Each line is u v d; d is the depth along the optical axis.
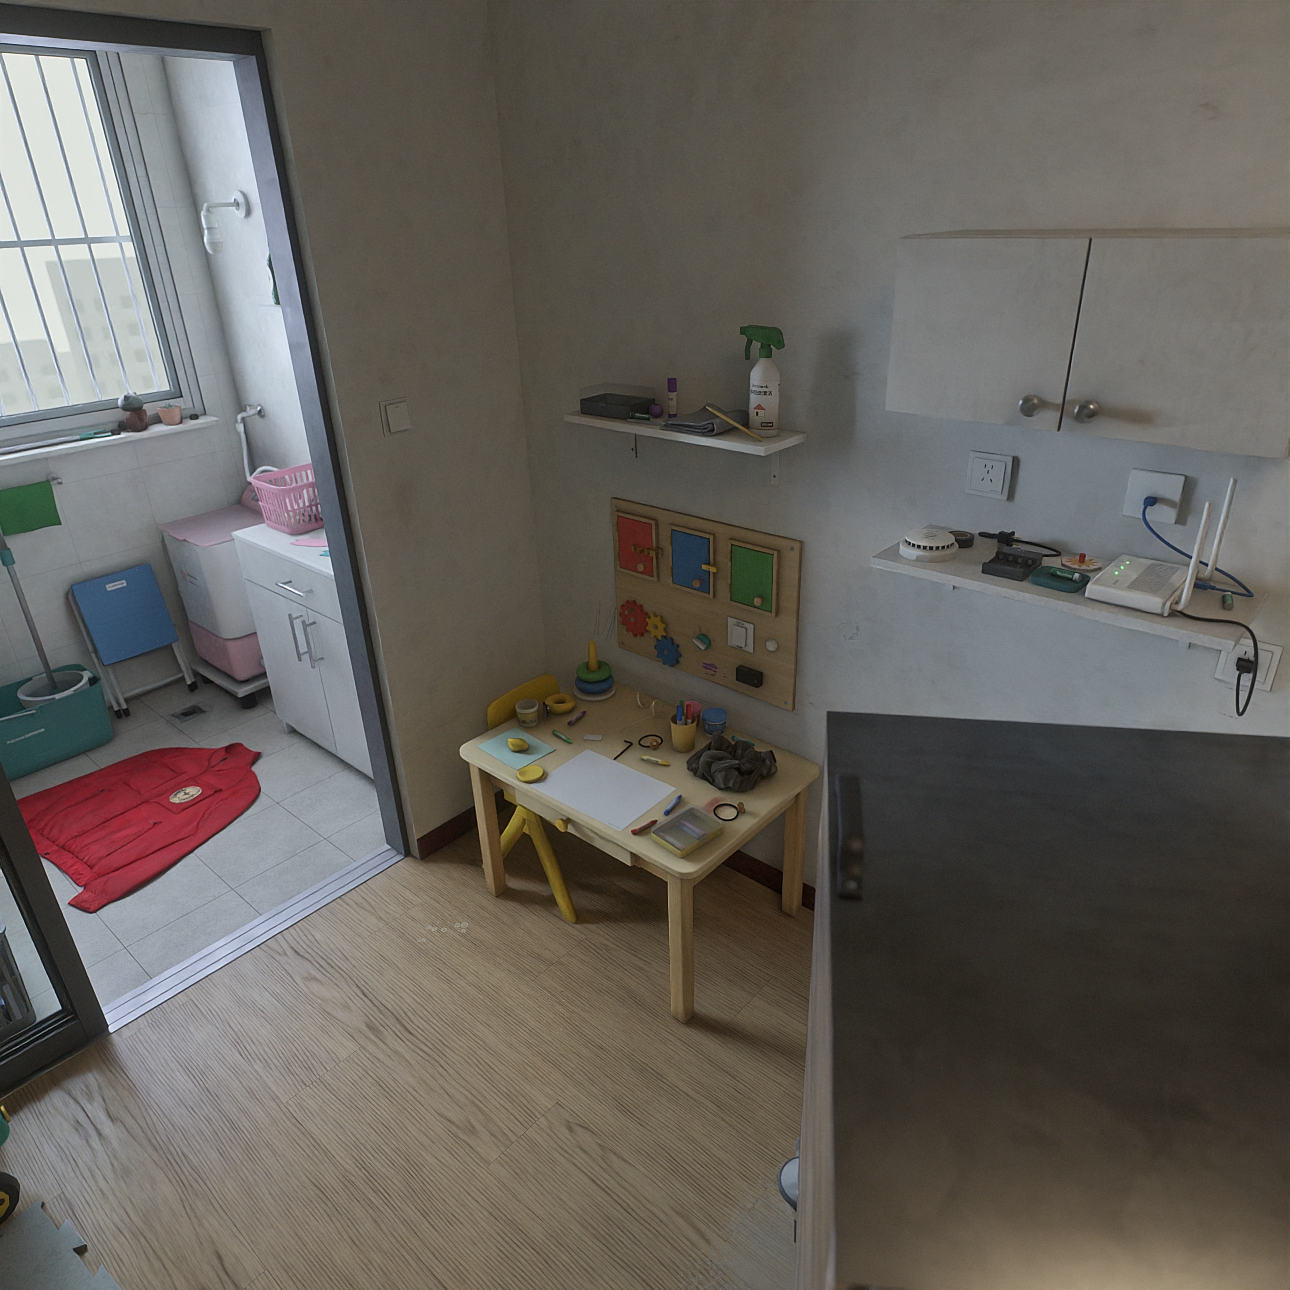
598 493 2.491
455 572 2.548
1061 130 1.470
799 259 1.853
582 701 2.605
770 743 2.387
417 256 2.198
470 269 2.319
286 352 3.334
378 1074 2.062
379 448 2.261
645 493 2.372
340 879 2.664
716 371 2.087
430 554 2.466
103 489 3.434
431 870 2.693
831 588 2.085
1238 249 1.179
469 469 2.488
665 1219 1.748
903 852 0.944
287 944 2.438
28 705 3.238
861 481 1.936
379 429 2.247
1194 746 1.105
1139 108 1.391
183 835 2.859
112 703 3.548
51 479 3.288
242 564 3.115
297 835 2.864
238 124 3.025
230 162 3.139
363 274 2.107
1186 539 1.557
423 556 2.451
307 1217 1.773
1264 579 1.500
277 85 1.872
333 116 1.960
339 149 1.988
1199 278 1.218
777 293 1.913
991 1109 0.677
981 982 0.786
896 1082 0.700
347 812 2.966
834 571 2.063
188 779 3.149
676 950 2.066
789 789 2.186
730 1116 1.940
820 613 2.130
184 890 2.647
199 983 2.323
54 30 1.598
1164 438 1.312
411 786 2.639
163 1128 1.956
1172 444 1.308
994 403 1.456
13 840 1.919
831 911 0.870
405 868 2.704
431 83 2.106
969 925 0.848
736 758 2.272
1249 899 0.867
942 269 1.437
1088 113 1.437
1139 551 1.614
